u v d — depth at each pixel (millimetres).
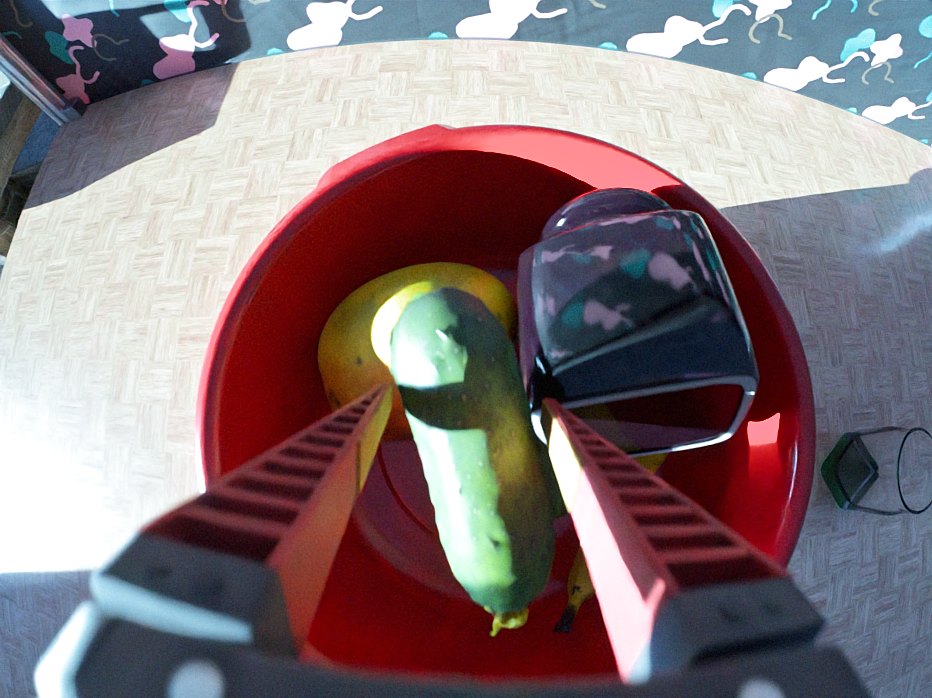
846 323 370
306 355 303
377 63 441
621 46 443
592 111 423
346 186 242
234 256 382
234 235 387
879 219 405
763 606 52
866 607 297
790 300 374
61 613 293
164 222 393
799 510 196
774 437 230
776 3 323
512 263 372
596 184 272
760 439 242
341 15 403
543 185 287
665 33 410
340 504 93
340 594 244
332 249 273
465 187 288
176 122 428
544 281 210
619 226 204
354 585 264
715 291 168
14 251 392
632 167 247
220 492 72
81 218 399
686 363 159
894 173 427
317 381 327
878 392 352
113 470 332
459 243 351
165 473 334
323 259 272
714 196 400
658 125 421
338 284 302
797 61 396
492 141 251
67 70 374
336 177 241
